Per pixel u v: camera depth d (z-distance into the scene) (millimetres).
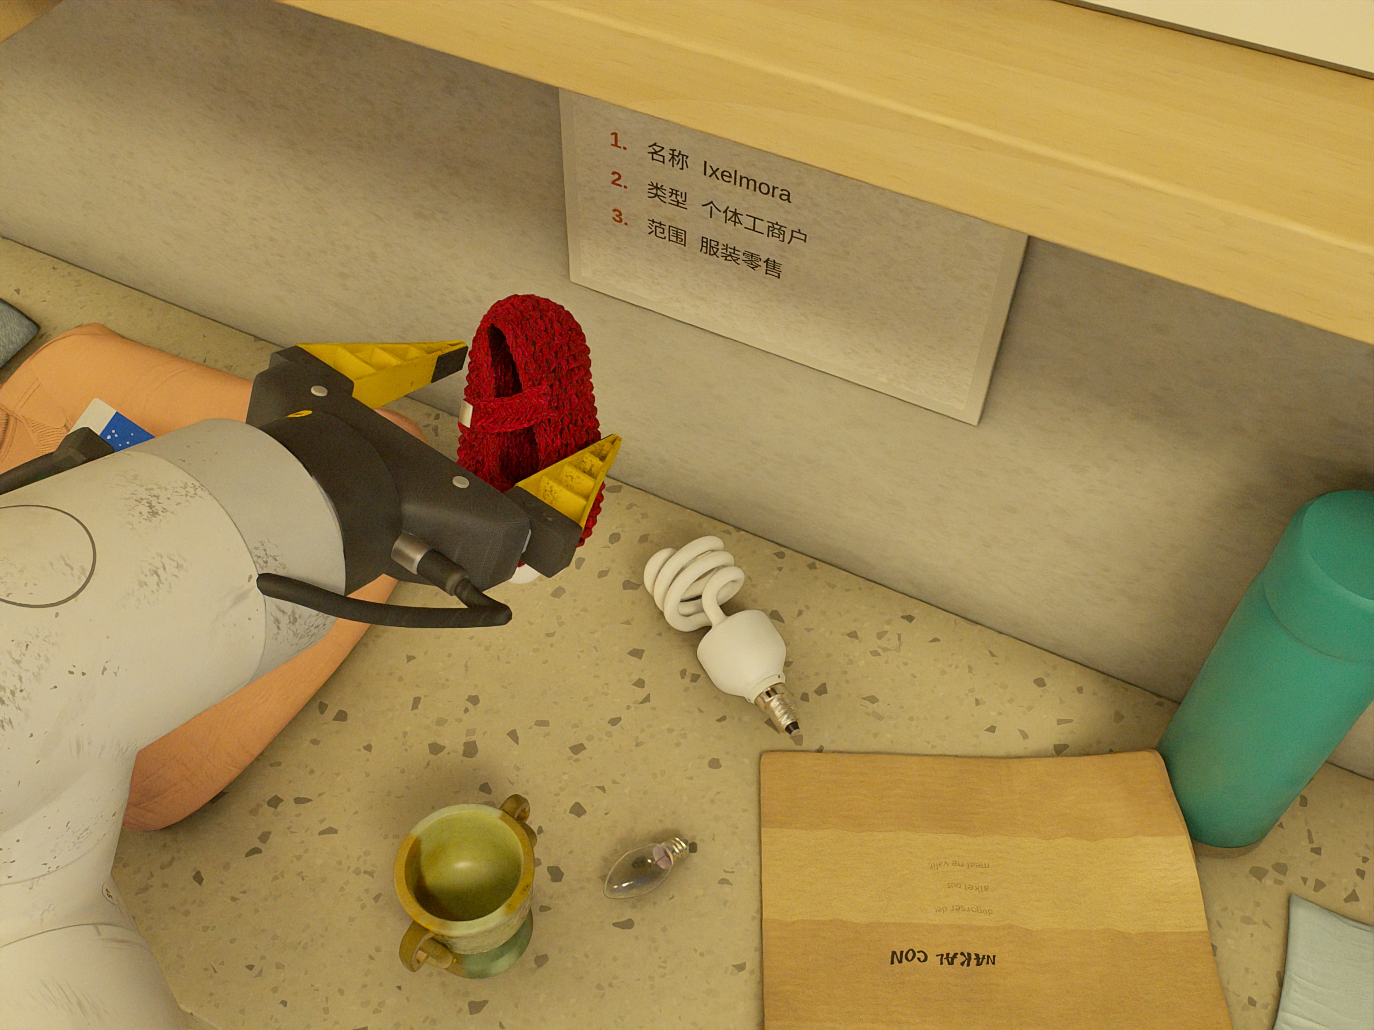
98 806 361
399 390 541
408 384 545
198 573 363
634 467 820
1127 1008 627
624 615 771
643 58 322
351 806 693
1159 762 665
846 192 594
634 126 622
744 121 322
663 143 621
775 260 641
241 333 909
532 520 476
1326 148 293
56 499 353
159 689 354
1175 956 645
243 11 694
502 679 743
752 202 622
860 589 786
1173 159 289
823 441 726
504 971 641
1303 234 277
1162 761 666
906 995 631
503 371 583
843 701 738
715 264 661
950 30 319
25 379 845
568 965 643
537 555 481
